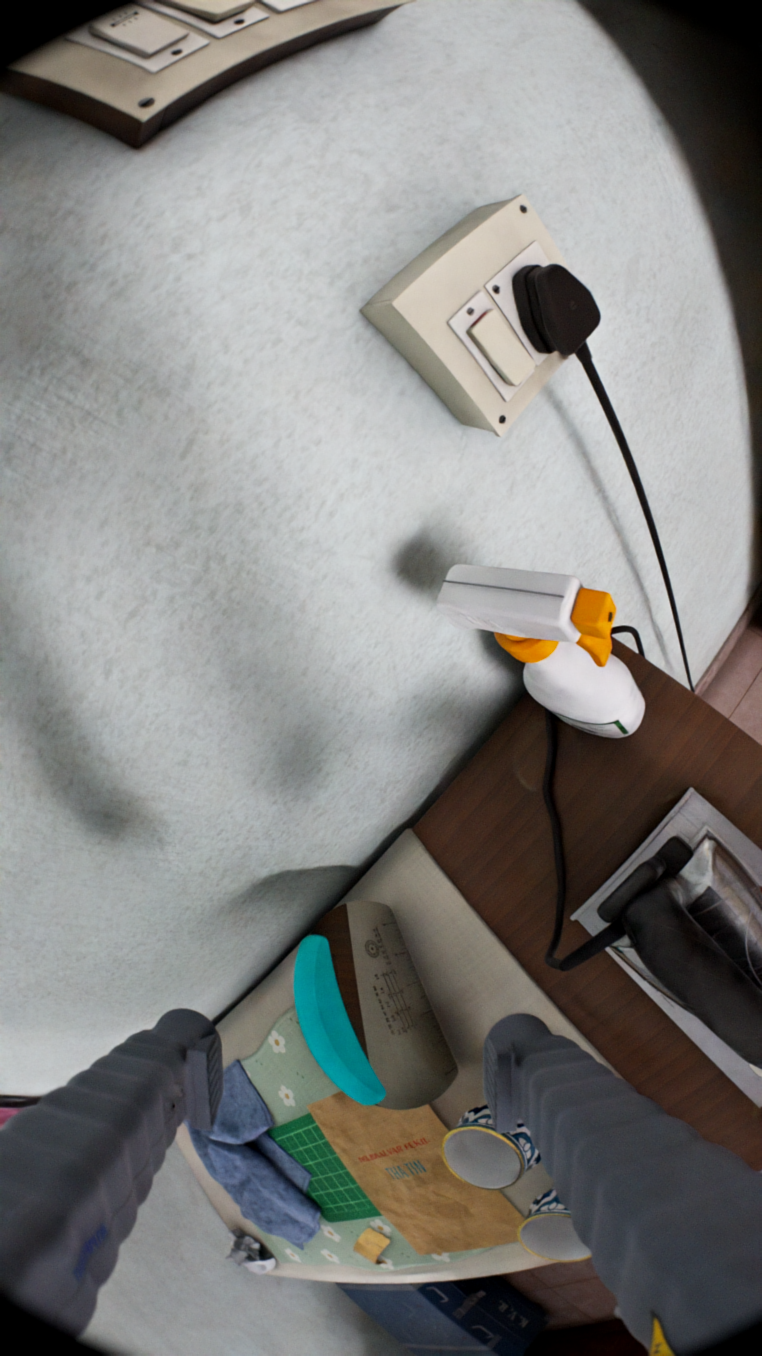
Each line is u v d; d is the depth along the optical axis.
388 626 0.294
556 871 0.345
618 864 0.321
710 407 0.354
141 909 0.313
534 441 0.267
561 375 0.244
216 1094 0.125
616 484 0.340
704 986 0.141
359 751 0.351
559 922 0.309
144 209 0.086
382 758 0.373
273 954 0.494
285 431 0.185
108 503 0.158
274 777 0.314
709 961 0.146
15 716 0.178
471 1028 0.331
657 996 0.251
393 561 0.266
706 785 0.296
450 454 0.241
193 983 0.437
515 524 0.303
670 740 0.325
